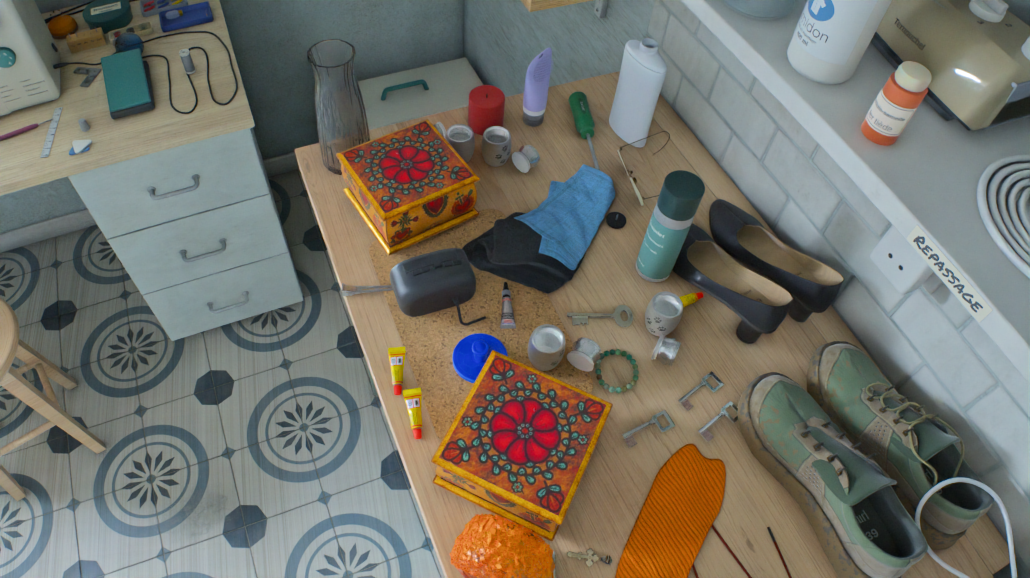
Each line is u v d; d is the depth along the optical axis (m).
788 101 0.601
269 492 1.676
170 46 1.487
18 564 1.529
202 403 1.802
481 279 0.968
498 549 0.660
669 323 0.896
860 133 0.563
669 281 0.987
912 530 0.708
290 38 1.923
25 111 1.351
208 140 1.381
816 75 0.593
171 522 1.617
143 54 1.468
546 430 0.747
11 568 1.522
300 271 2.065
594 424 0.754
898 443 0.772
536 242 0.971
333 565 1.584
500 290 0.958
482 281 0.966
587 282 0.978
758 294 0.919
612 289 0.974
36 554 1.546
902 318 0.855
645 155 1.134
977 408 0.778
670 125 1.181
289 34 1.911
